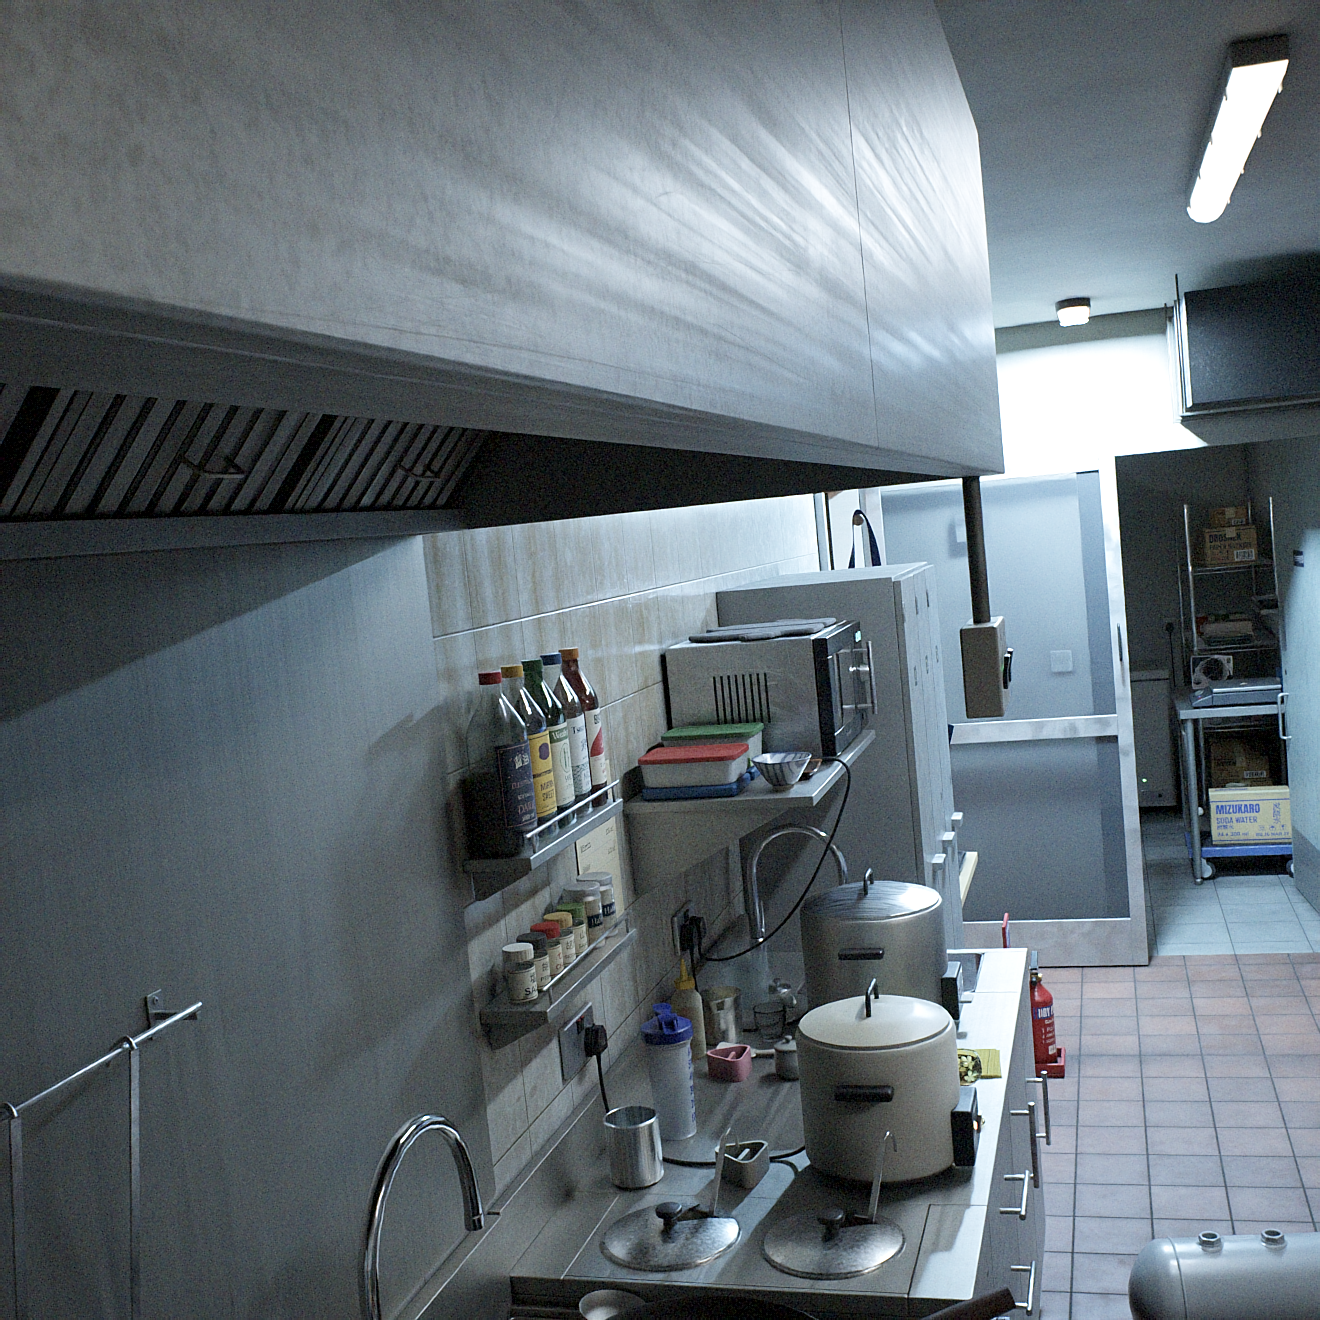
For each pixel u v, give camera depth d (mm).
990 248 4029
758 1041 3090
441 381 282
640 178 389
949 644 6119
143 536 1383
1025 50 2267
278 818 1719
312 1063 1751
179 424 1350
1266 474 8016
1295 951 5933
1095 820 5950
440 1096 2067
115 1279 1385
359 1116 1847
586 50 353
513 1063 2322
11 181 158
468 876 2212
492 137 291
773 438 588
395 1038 1953
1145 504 9157
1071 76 2432
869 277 799
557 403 353
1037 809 6011
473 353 275
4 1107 1195
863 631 3635
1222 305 4675
